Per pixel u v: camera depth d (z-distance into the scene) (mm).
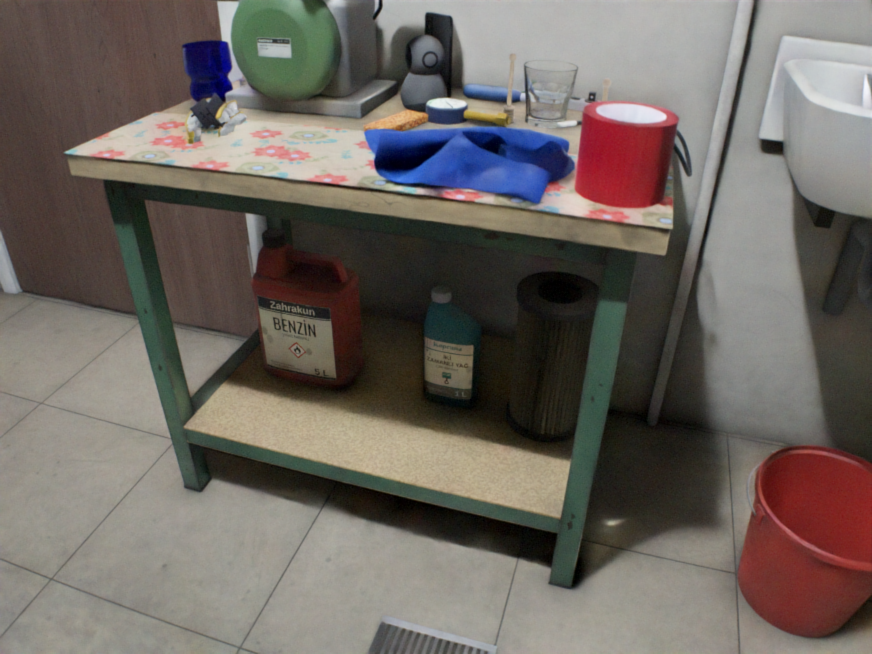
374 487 1187
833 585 991
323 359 1316
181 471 1338
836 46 1056
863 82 1051
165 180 928
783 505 1216
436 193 828
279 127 1056
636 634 1106
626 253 822
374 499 1354
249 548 1242
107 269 1852
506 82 1272
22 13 1492
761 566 1087
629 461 1459
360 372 1415
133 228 1034
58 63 1538
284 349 1331
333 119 1099
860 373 1367
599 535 1286
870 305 1085
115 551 1222
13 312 1920
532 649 1083
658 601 1161
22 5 1481
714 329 1416
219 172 895
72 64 1528
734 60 1110
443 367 1274
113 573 1181
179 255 1745
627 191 789
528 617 1134
